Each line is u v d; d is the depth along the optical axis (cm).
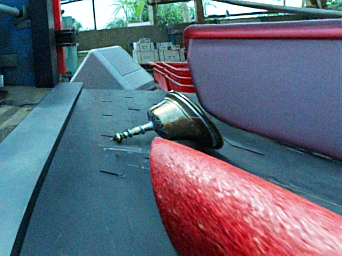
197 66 44.5
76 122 44.7
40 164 31.0
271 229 17.2
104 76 107.9
